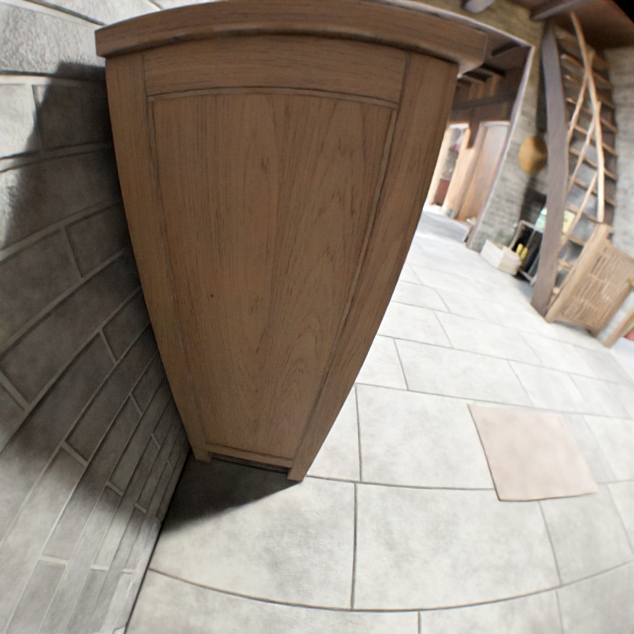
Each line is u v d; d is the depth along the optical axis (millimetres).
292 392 460
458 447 813
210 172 245
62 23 122
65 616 240
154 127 217
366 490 719
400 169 203
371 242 259
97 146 242
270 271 313
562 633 270
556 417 871
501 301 1758
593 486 582
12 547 183
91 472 332
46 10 102
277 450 629
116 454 397
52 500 252
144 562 521
